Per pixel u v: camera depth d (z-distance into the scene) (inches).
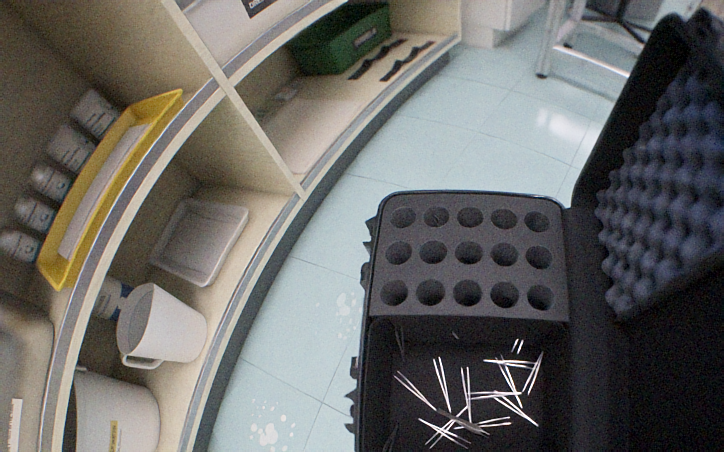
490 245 18.07
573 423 17.21
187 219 20.71
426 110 25.75
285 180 18.38
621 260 15.24
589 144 25.60
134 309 14.94
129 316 14.71
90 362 16.76
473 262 20.93
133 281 18.98
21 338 5.27
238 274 20.58
